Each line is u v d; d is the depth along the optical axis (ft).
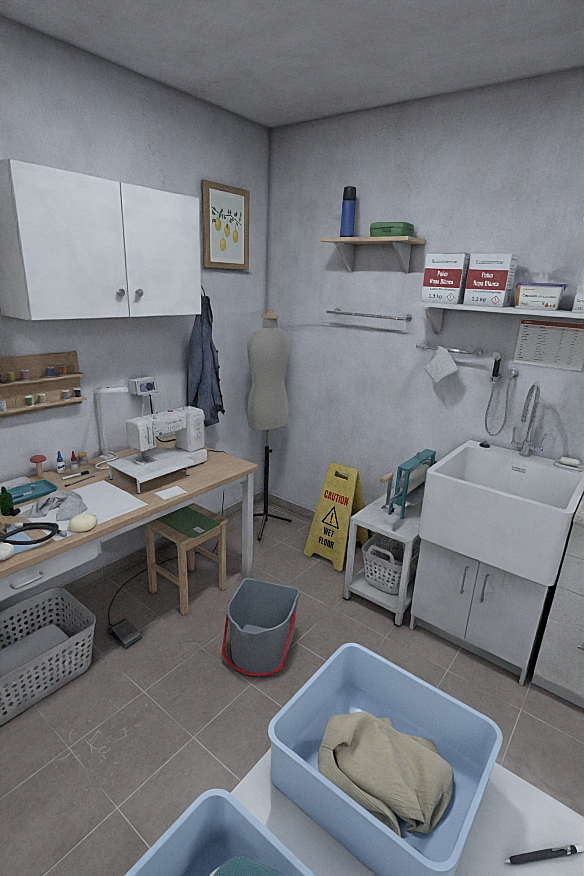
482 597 6.710
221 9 5.303
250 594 7.613
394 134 7.970
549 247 6.952
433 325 8.025
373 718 2.930
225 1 5.144
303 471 11.054
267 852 2.241
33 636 6.802
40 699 6.202
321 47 6.059
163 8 5.338
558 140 6.590
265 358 9.145
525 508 6.056
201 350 8.774
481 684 6.818
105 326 7.641
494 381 7.712
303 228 9.518
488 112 7.040
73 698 6.287
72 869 4.498
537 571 6.152
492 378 7.730
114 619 7.745
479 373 8.005
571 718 6.344
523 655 6.641
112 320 7.714
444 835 2.595
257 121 9.061
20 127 6.079
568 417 7.314
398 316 8.681
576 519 5.706
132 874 2.060
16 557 5.183
